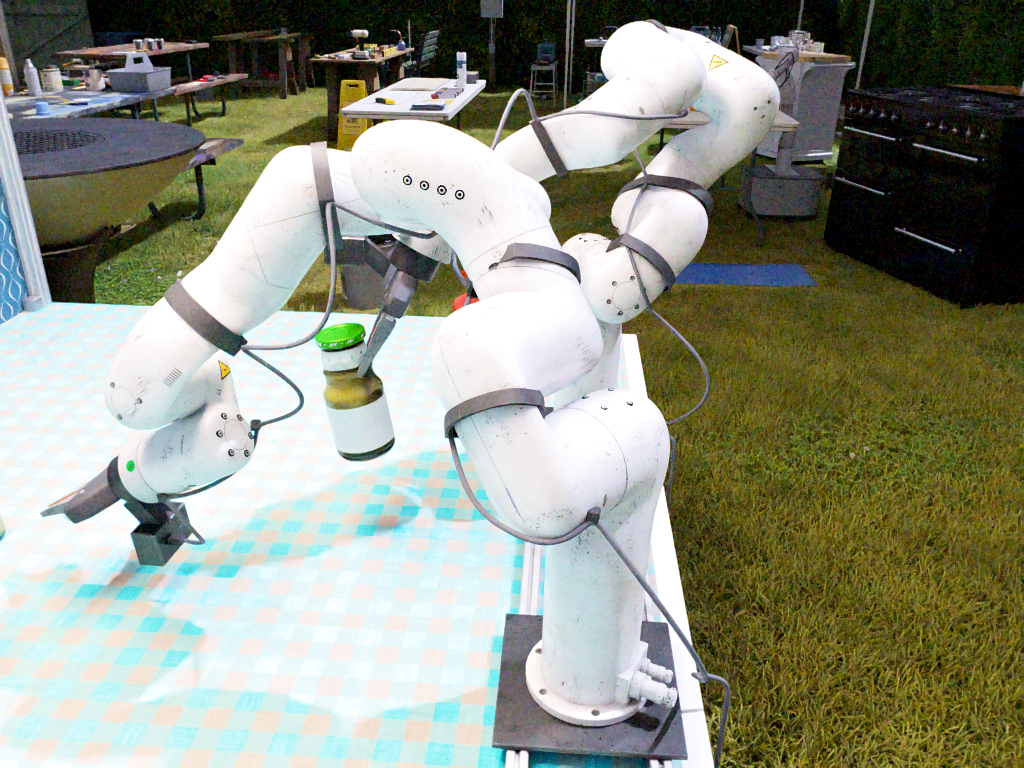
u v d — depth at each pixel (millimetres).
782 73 5261
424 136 679
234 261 791
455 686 863
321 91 11448
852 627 1939
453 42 12041
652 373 3247
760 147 7294
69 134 2489
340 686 860
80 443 1304
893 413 2944
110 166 2069
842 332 3601
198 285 803
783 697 1733
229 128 8465
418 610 967
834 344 3497
